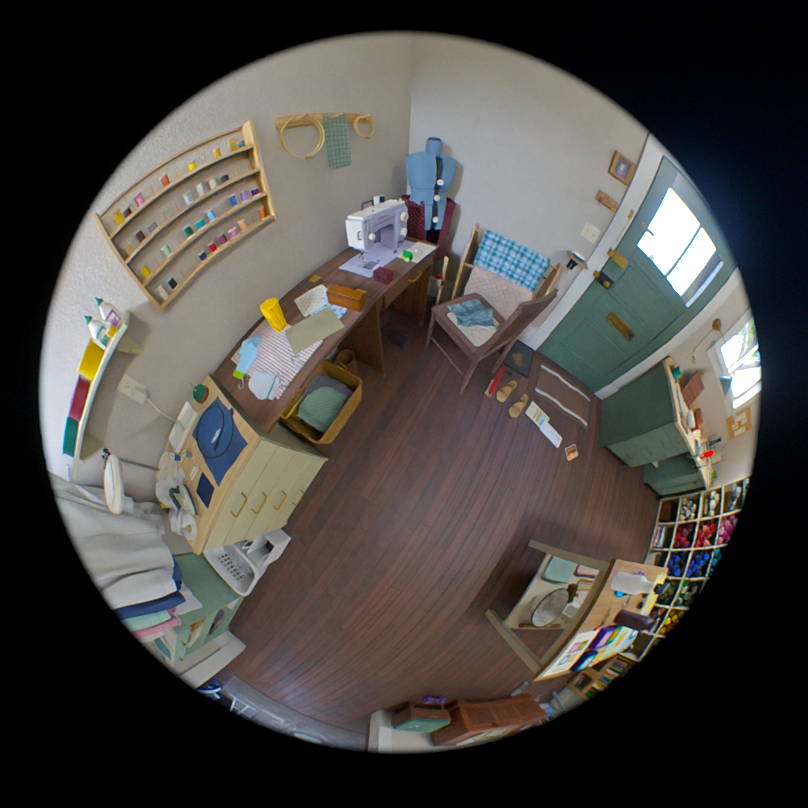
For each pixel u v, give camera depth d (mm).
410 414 1367
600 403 1432
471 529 1058
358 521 1075
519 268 988
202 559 636
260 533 720
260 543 873
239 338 705
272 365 633
